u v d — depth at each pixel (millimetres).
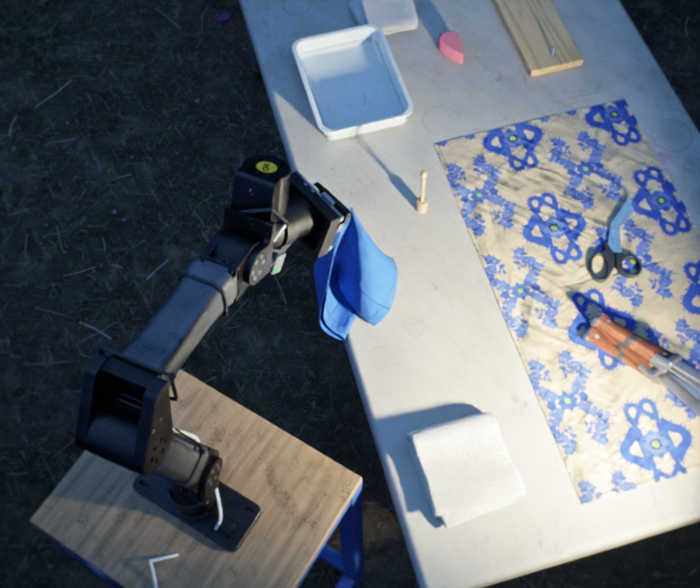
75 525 1305
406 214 1593
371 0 1826
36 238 2450
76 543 1293
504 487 1325
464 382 1433
